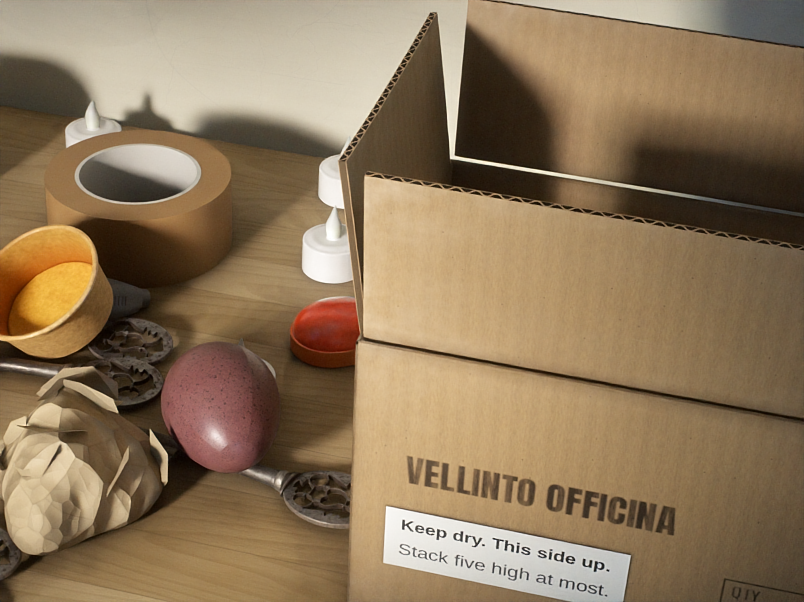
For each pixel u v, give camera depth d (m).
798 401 0.640
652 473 0.678
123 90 1.153
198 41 1.117
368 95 1.107
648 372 0.650
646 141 0.781
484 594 0.738
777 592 0.696
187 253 0.977
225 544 0.796
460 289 0.647
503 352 0.662
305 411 0.887
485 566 0.727
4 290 0.927
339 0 1.074
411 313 0.662
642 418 0.664
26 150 1.111
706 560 0.696
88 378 0.816
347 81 1.105
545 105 0.785
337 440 0.867
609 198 0.801
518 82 0.783
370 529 0.733
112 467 0.783
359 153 0.656
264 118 1.137
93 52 1.142
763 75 0.752
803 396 0.638
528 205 0.614
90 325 0.901
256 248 1.022
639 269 0.619
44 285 0.932
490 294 0.645
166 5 1.108
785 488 0.665
